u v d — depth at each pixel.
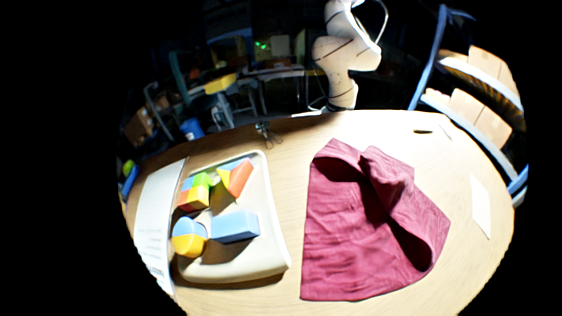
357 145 0.241
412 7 3.511
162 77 3.597
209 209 0.115
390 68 1.938
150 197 0.091
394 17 6.354
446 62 0.429
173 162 0.168
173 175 0.145
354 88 0.378
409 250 0.107
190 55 4.398
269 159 0.202
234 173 0.136
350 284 0.086
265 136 0.228
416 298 0.058
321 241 0.121
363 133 0.272
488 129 0.298
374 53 0.288
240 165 0.147
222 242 0.086
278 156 0.208
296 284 0.086
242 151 0.212
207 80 1.567
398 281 0.082
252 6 3.923
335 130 0.271
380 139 0.261
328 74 0.348
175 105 1.006
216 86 0.910
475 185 0.171
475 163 0.237
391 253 0.108
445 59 0.423
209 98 1.287
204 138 0.236
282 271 0.088
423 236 0.107
